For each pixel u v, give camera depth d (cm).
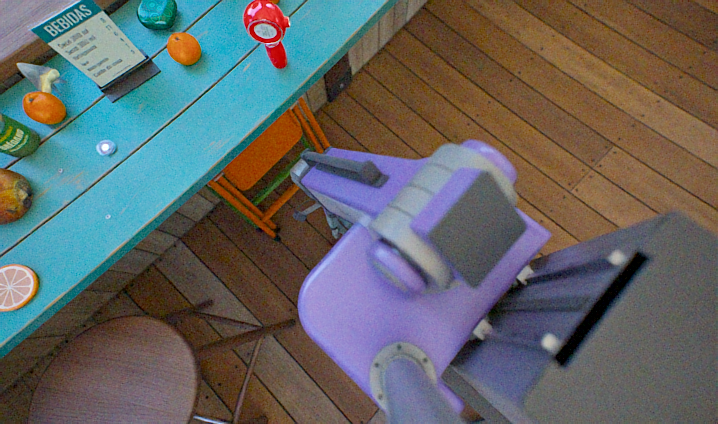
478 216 40.8
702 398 34.0
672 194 171.0
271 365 160.2
